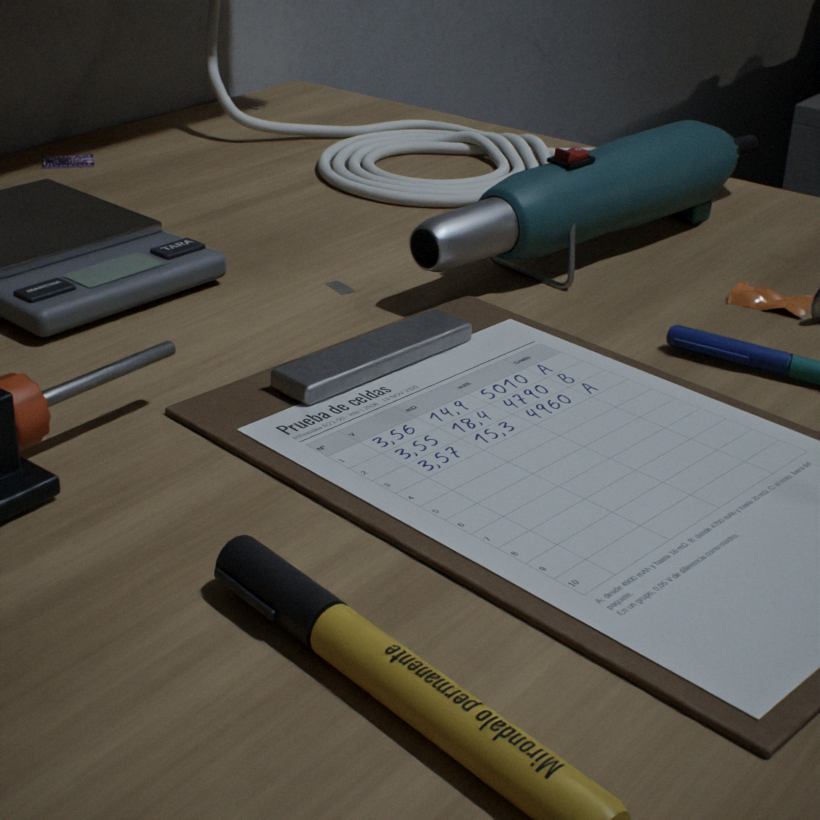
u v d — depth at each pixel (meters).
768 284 0.620
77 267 0.573
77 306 0.541
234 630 0.373
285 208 0.697
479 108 1.154
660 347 0.553
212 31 0.802
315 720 0.340
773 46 1.622
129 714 0.340
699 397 0.504
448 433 0.473
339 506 0.428
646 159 0.633
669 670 0.357
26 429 0.427
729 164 0.677
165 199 0.704
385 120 0.858
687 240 0.671
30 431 0.430
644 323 0.575
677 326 0.546
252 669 0.358
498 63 1.157
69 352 0.532
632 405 0.497
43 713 0.340
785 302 0.589
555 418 0.485
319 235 0.662
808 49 1.715
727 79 1.544
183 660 0.360
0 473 0.424
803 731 0.342
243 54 0.907
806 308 0.591
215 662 0.360
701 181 0.659
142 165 0.757
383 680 0.338
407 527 0.418
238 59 0.905
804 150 1.268
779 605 0.385
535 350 0.538
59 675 0.353
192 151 0.784
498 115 1.181
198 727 0.337
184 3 0.852
